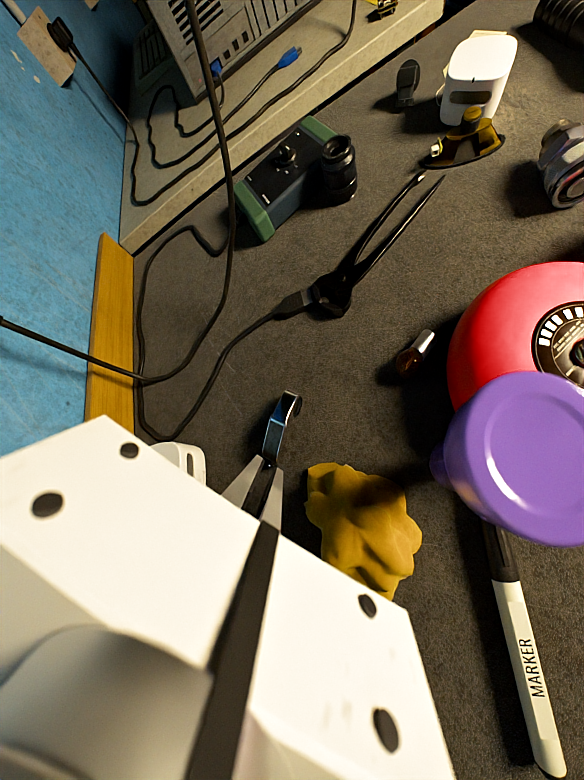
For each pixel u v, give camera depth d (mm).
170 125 531
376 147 313
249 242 348
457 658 158
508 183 236
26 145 344
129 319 402
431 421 206
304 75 378
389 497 188
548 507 65
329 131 302
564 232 205
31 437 239
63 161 405
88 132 498
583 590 145
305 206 328
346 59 361
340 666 57
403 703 56
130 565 52
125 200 503
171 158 478
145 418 328
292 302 278
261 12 434
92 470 66
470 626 161
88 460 67
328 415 240
